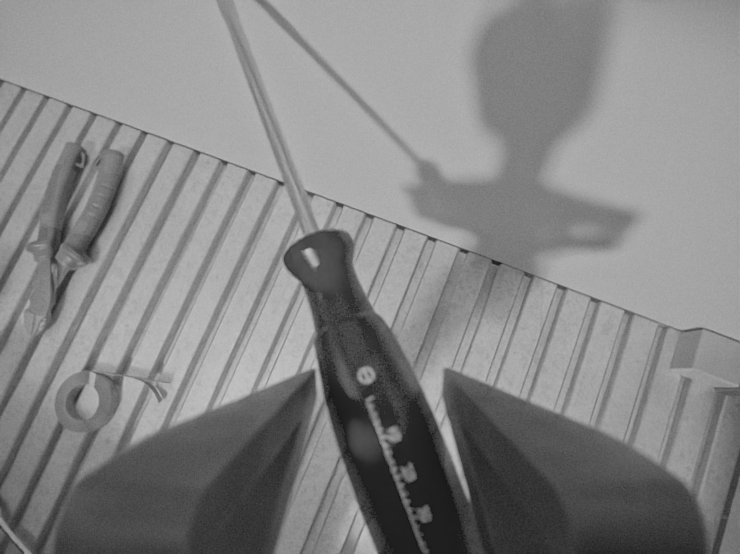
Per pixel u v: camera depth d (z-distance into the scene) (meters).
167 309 0.455
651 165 0.219
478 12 0.175
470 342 0.446
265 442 0.096
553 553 0.097
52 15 0.315
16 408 0.443
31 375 0.449
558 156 0.243
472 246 0.435
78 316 0.462
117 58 0.343
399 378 0.129
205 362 0.443
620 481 0.070
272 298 0.452
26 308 0.445
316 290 0.141
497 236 0.386
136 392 0.440
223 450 0.082
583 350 0.430
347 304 0.138
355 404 0.125
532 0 0.160
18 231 0.480
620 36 0.160
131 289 0.474
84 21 0.306
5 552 0.428
